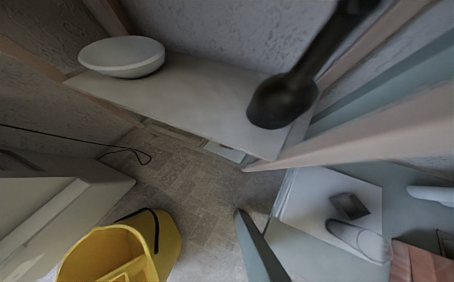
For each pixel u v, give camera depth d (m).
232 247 0.544
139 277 0.320
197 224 0.584
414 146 0.075
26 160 0.379
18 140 0.449
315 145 0.141
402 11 0.170
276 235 0.372
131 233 0.553
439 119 0.058
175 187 0.664
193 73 0.363
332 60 0.289
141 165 0.721
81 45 0.451
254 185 0.675
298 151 0.172
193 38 0.372
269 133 0.262
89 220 0.477
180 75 0.357
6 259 0.305
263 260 0.241
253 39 0.312
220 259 0.524
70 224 0.411
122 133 0.803
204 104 0.301
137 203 0.624
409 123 0.068
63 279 0.331
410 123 0.068
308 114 0.290
